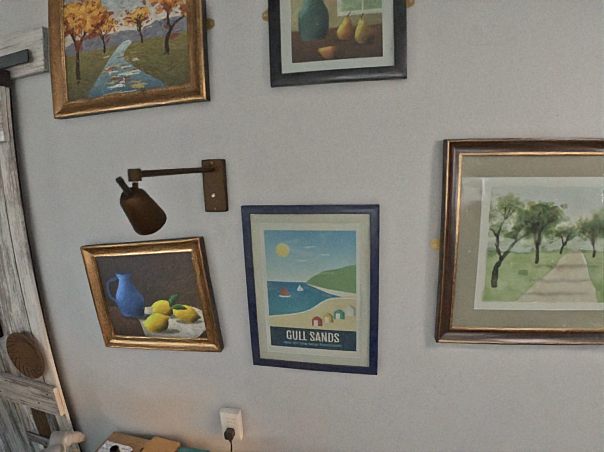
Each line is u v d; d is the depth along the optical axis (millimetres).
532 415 909
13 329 1201
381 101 848
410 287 915
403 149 858
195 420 1144
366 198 897
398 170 869
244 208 944
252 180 949
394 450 1013
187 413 1145
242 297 1018
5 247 1132
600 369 849
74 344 1199
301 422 1059
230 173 958
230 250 999
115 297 1096
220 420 1122
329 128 884
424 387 957
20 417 1307
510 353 892
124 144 1009
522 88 778
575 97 757
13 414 1310
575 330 826
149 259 1041
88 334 1173
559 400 886
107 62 956
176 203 1007
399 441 1004
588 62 737
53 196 1098
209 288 1008
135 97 948
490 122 806
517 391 906
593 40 725
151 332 1092
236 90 914
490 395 923
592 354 848
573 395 876
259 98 906
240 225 979
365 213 882
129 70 947
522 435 925
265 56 883
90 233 1091
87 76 977
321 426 1047
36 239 1148
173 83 927
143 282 1061
